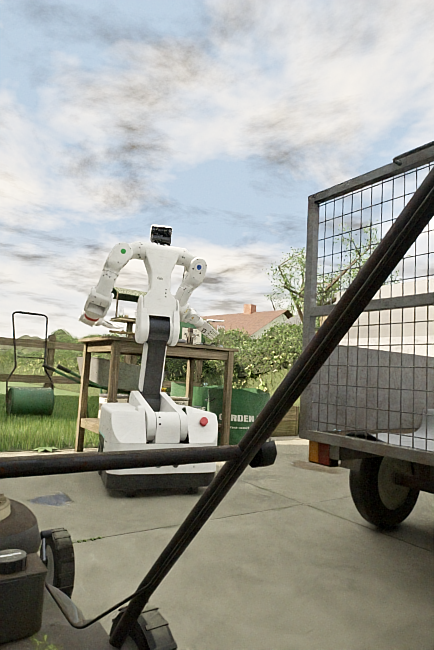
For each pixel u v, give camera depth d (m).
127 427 2.005
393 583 1.283
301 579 1.274
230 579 1.248
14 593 0.636
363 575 1.325
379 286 0.356
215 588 1.191
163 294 2.448
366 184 1.346
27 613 0.645
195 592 1.163
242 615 1.064
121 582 1.194
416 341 2.675
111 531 1.562
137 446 1.980
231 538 1.562
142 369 2.450
